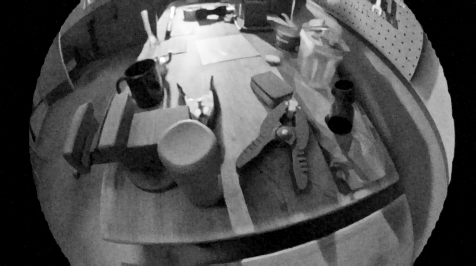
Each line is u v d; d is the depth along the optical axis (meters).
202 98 0.393
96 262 0.771
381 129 0.394
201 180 0.192
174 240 0.252
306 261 0.237
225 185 0.312
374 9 0.255
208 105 0.382
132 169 0.286
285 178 0.323
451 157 0.126
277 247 1.010
